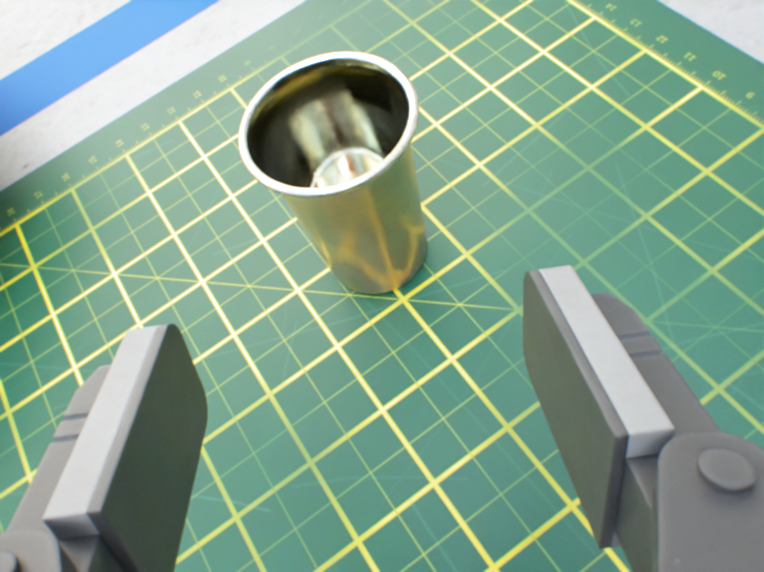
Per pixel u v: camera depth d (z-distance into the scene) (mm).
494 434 165
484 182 204
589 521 81
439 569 152
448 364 177
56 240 229
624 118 204
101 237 226
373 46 244
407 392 175
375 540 158
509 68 225
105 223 228
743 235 177
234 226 216
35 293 219
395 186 148
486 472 161
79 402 88
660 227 183
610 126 204
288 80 154
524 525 153
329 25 256
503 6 241
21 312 217
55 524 67
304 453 173
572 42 225
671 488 59
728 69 205
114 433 76
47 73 283
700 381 161
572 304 86
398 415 172
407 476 164
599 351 77
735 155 190
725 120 196
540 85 218
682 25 218
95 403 81
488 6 242
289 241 208
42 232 233
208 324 199
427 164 212
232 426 181
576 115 209
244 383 187
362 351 184
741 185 185
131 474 75
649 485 65
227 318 199
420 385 175
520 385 170
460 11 244
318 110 163
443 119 220
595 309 84
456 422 168
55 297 217
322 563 158
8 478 187
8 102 278
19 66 290
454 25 241
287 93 155
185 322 201
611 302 91
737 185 185
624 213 188
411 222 167
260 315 197
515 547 151
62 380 200
